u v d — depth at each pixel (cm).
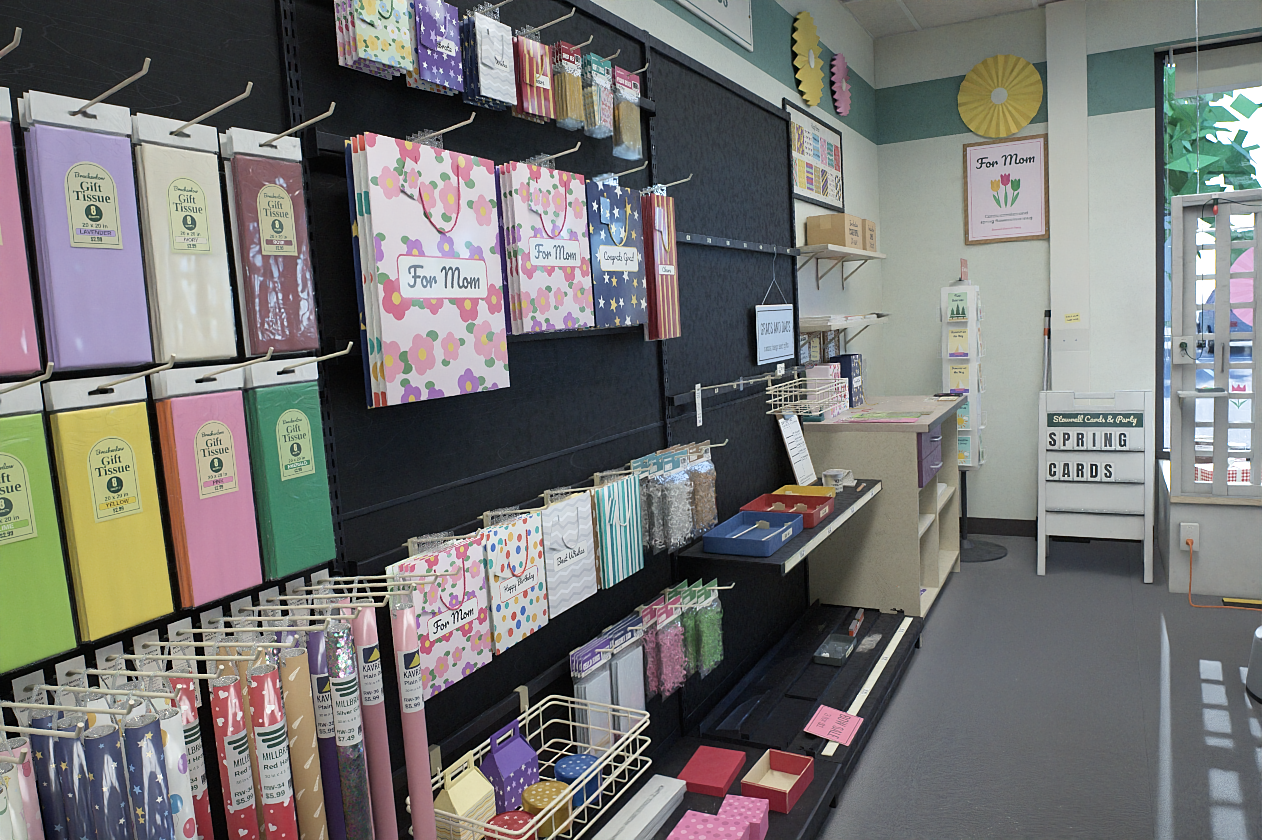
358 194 136.4
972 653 340.9
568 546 187.0
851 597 361.4
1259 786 235.9
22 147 97.3
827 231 381.9
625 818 206.5
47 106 95.5
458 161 153.8
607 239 199.2
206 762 120.5
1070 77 457.4
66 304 97.5
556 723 198.4
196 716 107.5
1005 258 489.8
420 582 117.4
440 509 163.8
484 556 161.8
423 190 145.6
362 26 133.5
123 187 103.0
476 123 173.1
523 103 172.9
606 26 218.4
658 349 243.8
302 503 126.6
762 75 341.7
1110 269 466.2
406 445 155.8
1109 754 258.7
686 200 260.1
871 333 500.5
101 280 100.9
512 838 143.4
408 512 156.3
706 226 273.2
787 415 335.9
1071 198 464.5
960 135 492.5
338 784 122.6
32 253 100.6
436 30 149.3
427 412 160.7
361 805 114.3
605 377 218.0
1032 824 226.7
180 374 109.7
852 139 464.1
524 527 170.9
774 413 308.6
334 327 141.2
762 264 317.8
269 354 106.6
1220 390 366.5
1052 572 434.6
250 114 126.9
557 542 183.3
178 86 116.8
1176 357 376.5
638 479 212.6
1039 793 240.9
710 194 276.0
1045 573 433.7
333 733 121.8
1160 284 464.7
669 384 249.9
